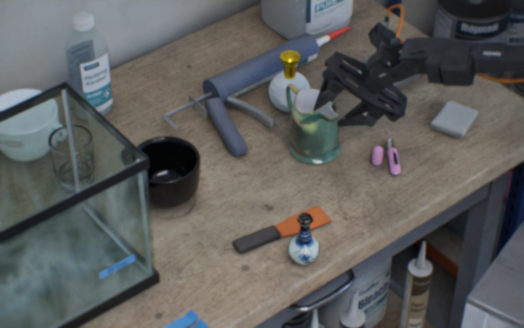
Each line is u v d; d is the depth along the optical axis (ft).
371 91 5.898
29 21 6.378
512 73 8.695
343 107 6.641
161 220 5.946
